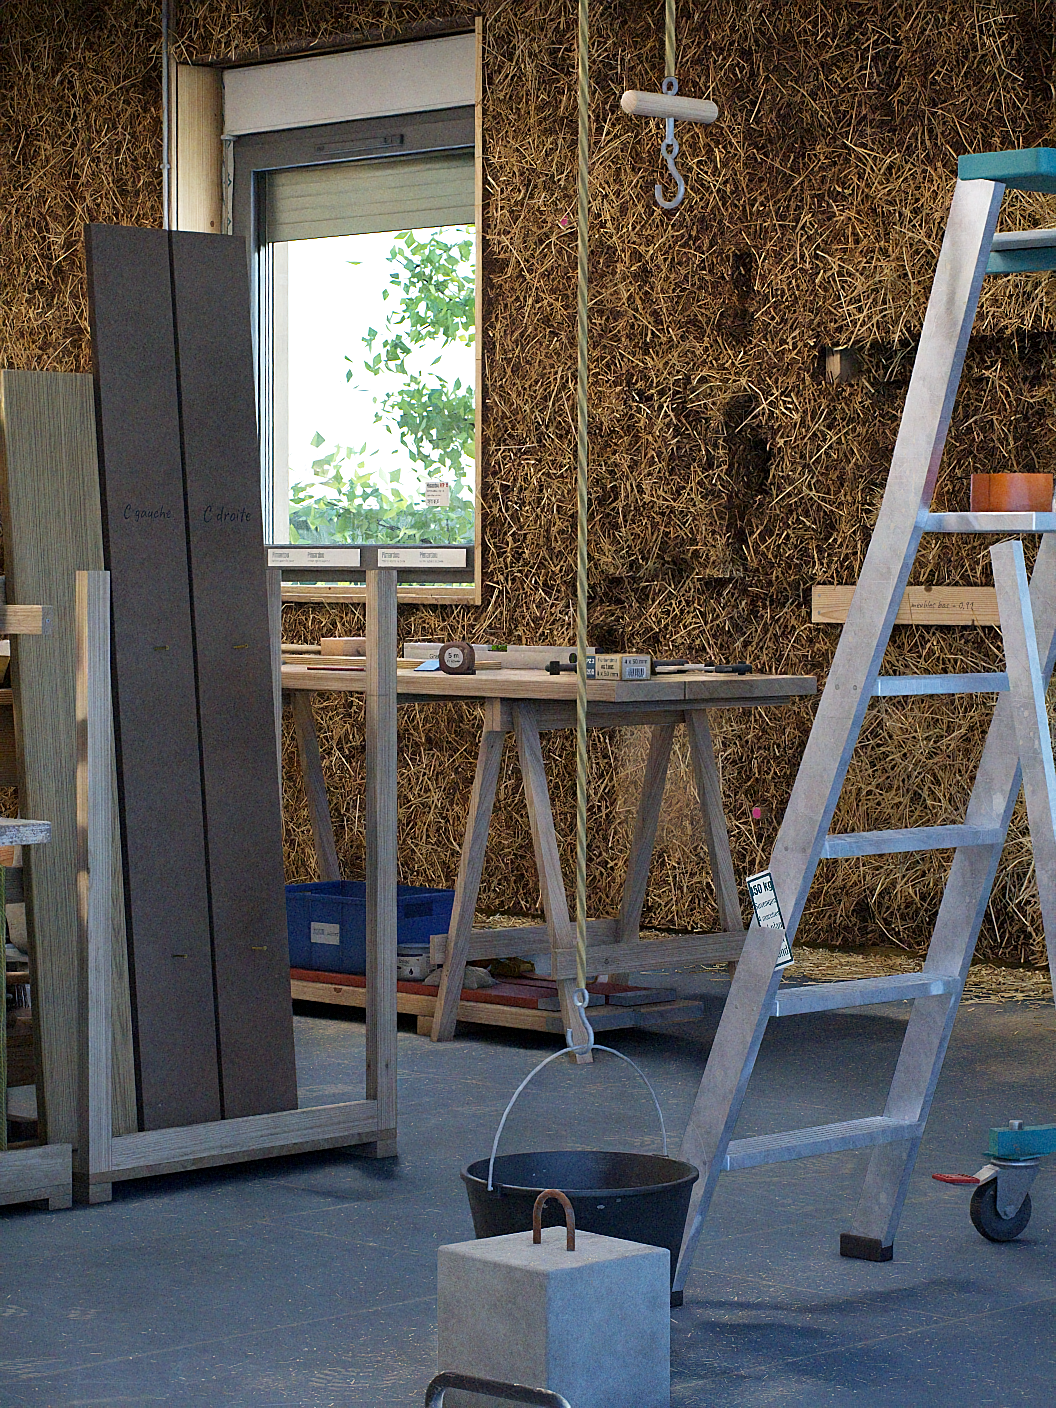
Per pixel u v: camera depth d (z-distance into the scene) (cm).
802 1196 566.8
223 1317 475.5
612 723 747.2
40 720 580.3
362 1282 498.7
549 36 954.7
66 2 1106.9
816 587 891.9
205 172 1074.8
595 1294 413.0
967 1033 762.4
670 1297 453.8
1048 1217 549.1
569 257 956.4
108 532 593.7
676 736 926.2
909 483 454.3
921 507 453.6
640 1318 418.0
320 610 1030.3
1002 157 442.0
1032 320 849.3
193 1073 599.2
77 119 1101.9
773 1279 501.4
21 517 580.1
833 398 887.0
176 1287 495.1
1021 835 854.4
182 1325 470.5
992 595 852.5
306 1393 432.3
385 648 599.7
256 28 1040.2
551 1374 408.8
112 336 596.6
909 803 873.8
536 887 969.4
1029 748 444.4
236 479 613.9
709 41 912.9
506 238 969.2
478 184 975.3
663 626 932.1
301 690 810.3
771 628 900.1
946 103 859.0
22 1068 609.0
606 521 948.2
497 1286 414.6
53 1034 578.3
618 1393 416.0
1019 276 845.2
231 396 614.2
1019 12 845.6
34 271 1123.0
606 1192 440.2
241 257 617.7
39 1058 577.2
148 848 595.4
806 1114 650.6
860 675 459.8
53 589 583.8
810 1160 600.8
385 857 601.2
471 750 994.6
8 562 579.4
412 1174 586.3
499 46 971.0
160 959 595.8
